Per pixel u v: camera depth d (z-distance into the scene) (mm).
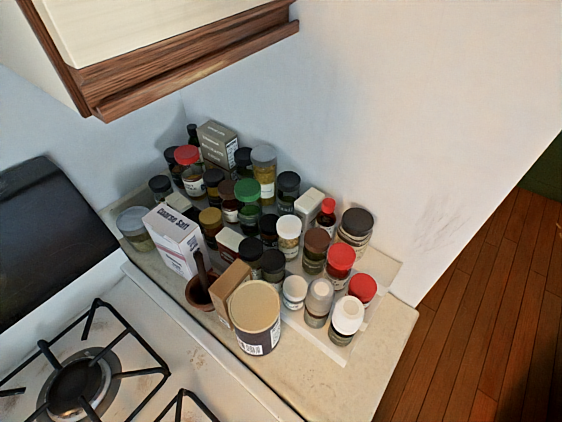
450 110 361
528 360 1408
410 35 340
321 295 473
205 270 592
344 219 521
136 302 644
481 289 1641
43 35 221
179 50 303
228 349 583
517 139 336
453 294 1619
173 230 547
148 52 264
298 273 597
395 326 602
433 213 463
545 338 1475
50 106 512
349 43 388
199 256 572
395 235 542
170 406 511
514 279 1684
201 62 312
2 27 259
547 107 304
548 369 1384
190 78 307
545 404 1295
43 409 485
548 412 1276
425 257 528
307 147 548
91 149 600
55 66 235
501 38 295
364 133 454
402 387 1326
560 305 1587
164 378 538
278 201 605
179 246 537
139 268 704
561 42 272
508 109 325
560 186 1964
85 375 529
